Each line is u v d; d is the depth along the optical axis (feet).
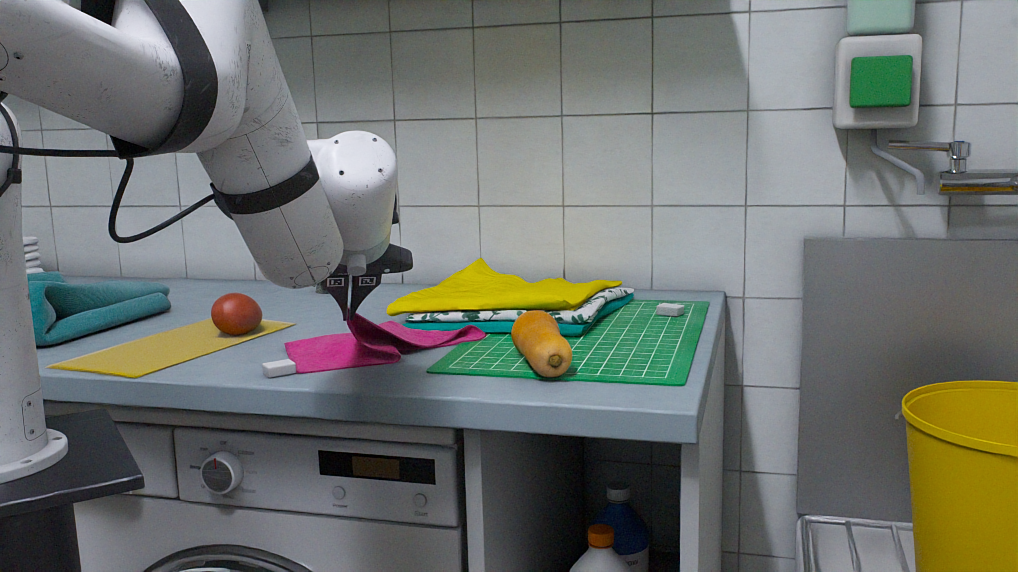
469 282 4.872
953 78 4.482
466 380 3.434
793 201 4.789
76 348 4.102
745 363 5.013
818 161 4.720
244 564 3.774
